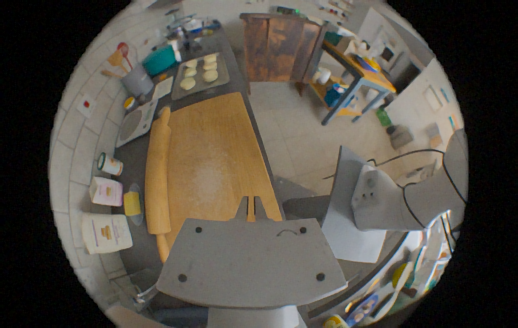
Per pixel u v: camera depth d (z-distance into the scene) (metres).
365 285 0.195
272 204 0.251
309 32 0.604
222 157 0.273
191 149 0.275
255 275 0.058
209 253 0.069
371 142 1.440
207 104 0.314
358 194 0.286
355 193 0.288
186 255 0.064
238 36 1.548
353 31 0.976
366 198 0.254
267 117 1.404
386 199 0.189
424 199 0.078
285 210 1.089
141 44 0.256
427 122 0.589
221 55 0.410
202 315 0.144
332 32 0.552
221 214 0.241
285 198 1.156
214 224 0.095
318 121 1.441
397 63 1.350
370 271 0.264
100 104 0.156
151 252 0.211
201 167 0.264
